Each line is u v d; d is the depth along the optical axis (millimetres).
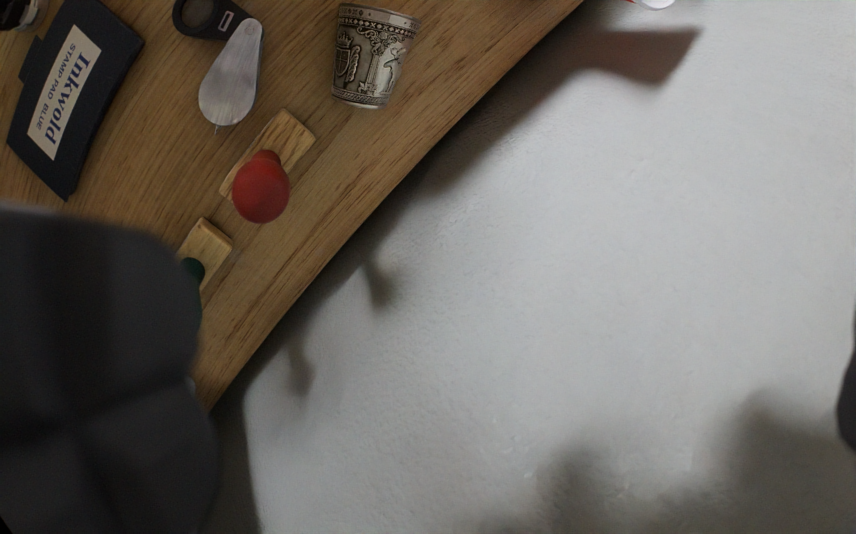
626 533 60
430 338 153
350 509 112
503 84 260
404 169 221
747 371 68
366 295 202
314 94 177
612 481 74
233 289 191
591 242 133
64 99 88
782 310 70
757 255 85
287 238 199
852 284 54
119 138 125
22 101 67
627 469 74
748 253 88
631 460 75
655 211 122
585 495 75
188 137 149
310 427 159
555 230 148
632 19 210
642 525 59
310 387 181
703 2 172
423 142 220
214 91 134
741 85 122
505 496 88
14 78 61
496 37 214
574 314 119
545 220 155
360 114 194
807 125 89
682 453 67
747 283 83
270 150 162
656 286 105
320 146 190
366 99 162
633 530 59
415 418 129
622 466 75
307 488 131
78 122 98
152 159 141
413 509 100
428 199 224
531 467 91
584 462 83
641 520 60
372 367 162
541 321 125
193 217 165
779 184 90
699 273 97
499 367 124
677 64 157
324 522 112
